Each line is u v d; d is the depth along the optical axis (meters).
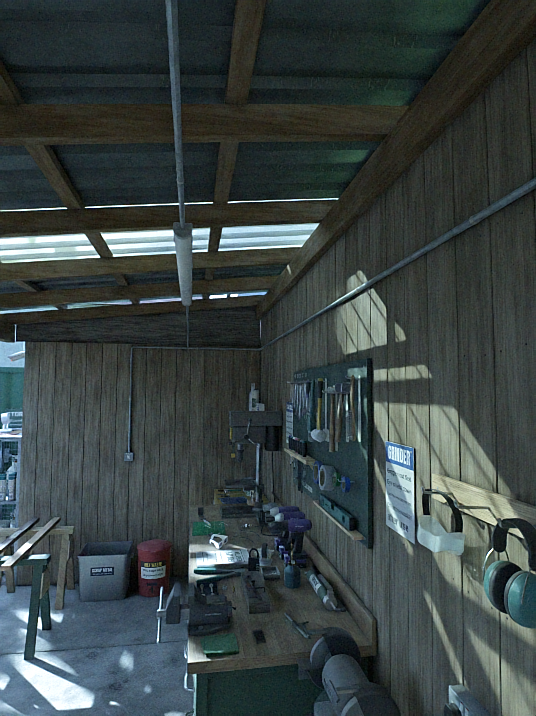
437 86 1.235
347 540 2.016
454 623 1.187
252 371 4.661
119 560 3.925
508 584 0.842
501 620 1.008
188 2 1.110
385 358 1.654
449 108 1.180
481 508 1.026
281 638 1.706
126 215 2.170
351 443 1.928
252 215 2.280
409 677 1.420
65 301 3.615
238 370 4.637
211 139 1.471
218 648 1.619
